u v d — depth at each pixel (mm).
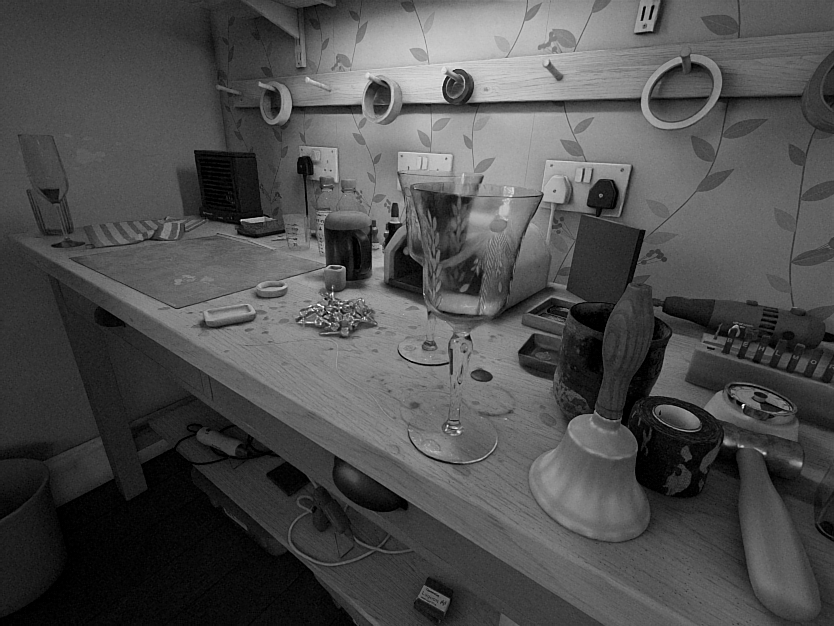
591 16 648
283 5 946
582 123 700
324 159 1074
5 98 905
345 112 997
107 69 1034
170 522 1159
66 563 1037
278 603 968
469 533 294
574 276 696
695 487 289
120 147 1099
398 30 851
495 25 736
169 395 1393
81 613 931
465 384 421
